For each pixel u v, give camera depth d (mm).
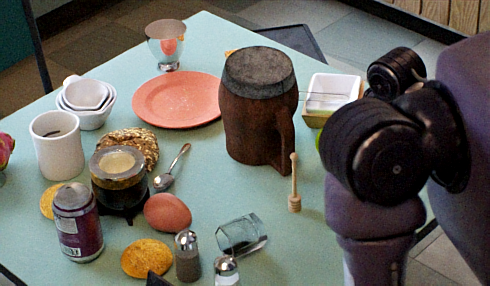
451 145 1026
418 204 1054
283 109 1593
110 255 1521
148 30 1907
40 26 3463
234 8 3619
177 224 1524
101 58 3385
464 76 1018
